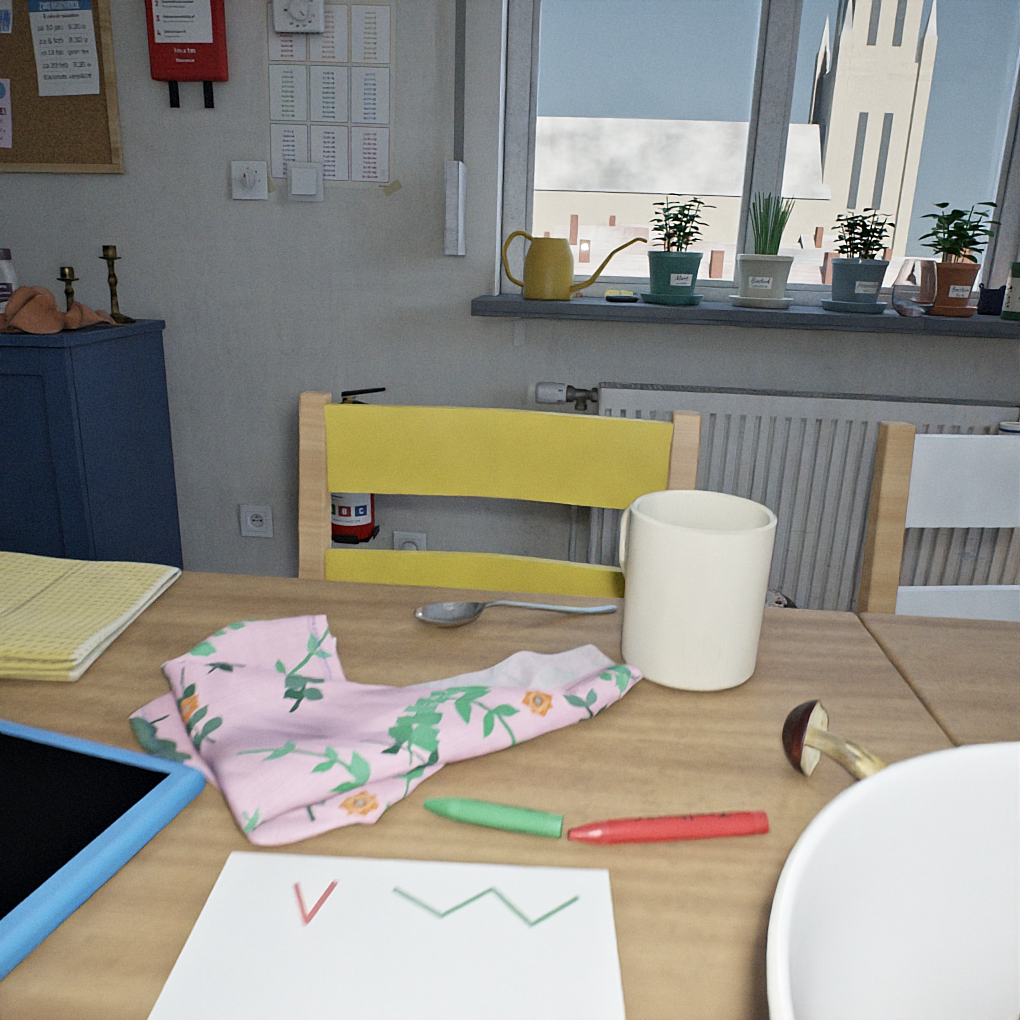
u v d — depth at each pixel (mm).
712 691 468
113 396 1812
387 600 575
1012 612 827
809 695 467
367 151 1853
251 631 455
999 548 1875
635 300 1837
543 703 413
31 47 1832
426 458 847
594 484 831
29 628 479
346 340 1985
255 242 1933
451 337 1963
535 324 1938
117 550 1863
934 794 257
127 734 408
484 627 539
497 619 551
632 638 480
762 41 1841
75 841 314
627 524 538
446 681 467
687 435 796
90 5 1795
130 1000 264
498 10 1749
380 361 1993
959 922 249
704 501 509
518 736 403
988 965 242
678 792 379
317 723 393
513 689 416
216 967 272
